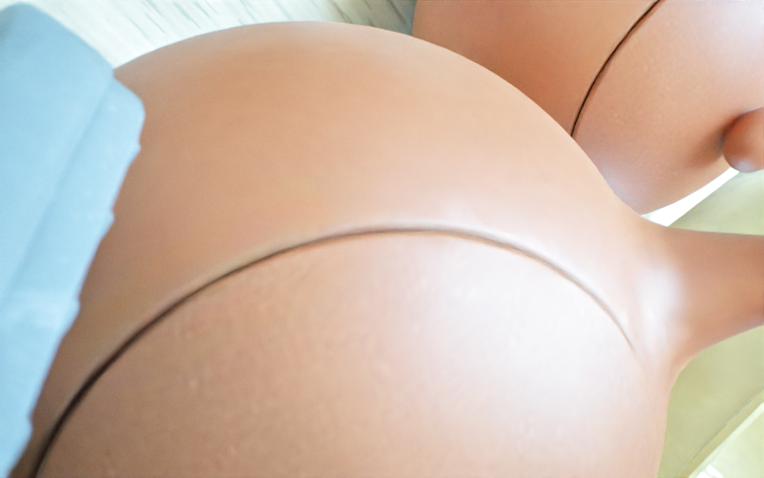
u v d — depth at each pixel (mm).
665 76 165
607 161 176
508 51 169
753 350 287
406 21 209
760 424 490
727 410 284
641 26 161
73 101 54
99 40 171
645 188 185
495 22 169
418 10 189
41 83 53
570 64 166
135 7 170
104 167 53
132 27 173
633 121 170
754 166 175
